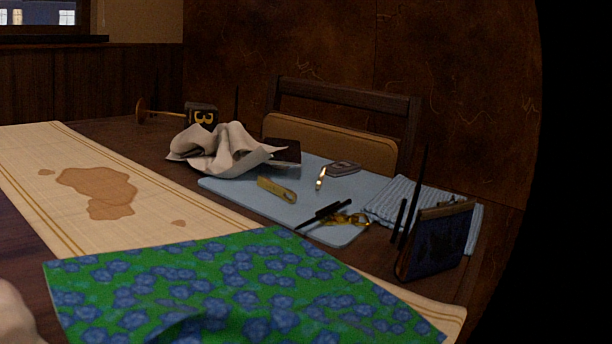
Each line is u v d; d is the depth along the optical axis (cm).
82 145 75.6
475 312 39.0
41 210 47.7
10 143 76.5
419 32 77.3
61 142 77.7
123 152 71.7
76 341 25.1
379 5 88.9
